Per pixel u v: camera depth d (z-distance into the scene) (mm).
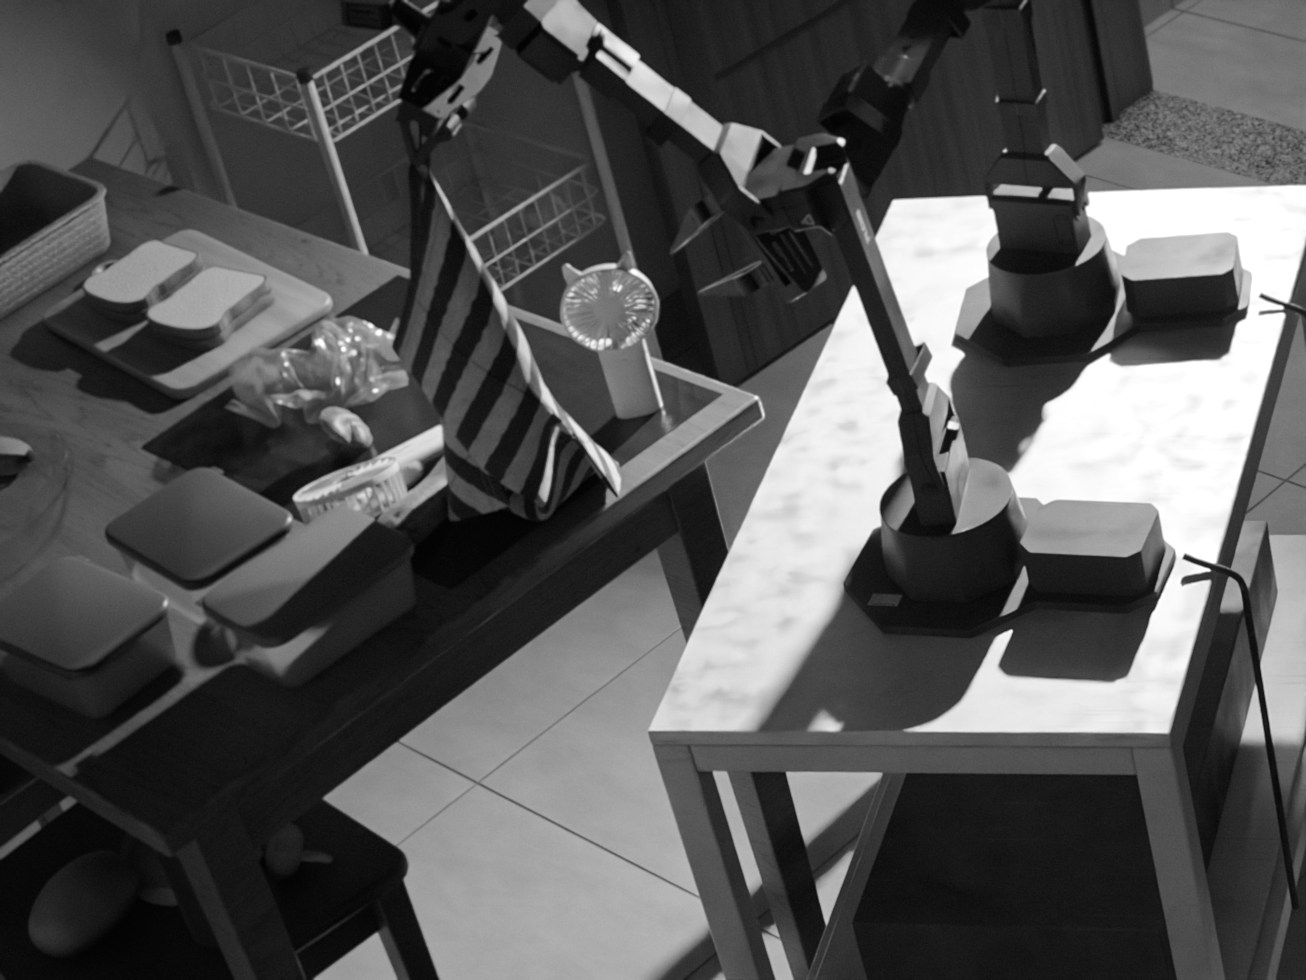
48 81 3818
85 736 2951
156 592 2984
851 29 4555
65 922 3164
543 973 3773
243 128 4067
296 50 4039
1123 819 3321
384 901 3241
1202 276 3305
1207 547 3044
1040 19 4823
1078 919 3219
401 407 3291
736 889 3093
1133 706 2884
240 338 3432
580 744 4087
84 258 3646
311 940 3191
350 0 2726
